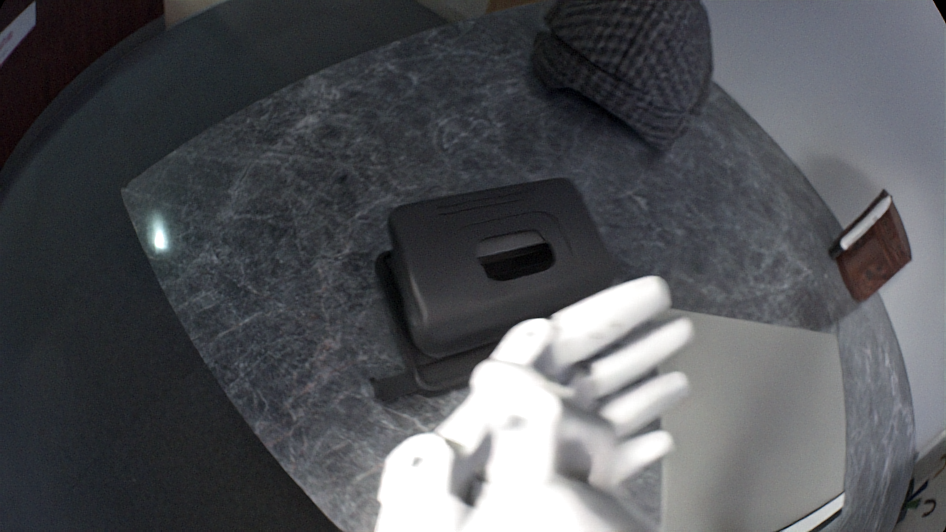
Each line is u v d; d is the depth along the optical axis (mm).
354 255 284
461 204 242
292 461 216
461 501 86
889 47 214
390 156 328
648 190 382
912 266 375
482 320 224
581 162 375
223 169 289
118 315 842
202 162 288
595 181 368
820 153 476
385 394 237
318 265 274
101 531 543
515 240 248
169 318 887
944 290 278
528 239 251
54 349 716
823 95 416
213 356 230
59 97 978
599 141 396
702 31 288
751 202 428
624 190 373
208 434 799
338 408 237
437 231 231
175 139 1115
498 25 460
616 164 386
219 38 1375
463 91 384
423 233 228
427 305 214
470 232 237
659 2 269
